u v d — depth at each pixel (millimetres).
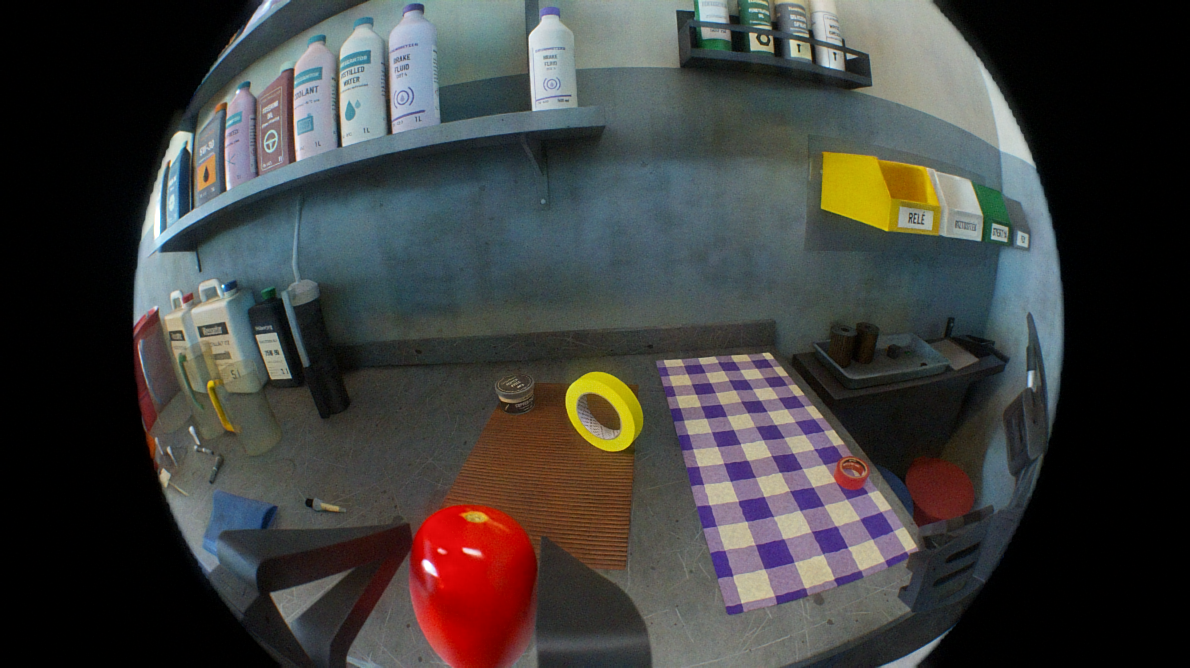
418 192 744
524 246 798
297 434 615
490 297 838
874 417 1009
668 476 530
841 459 483
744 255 814
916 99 651
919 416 1025
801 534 400
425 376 827
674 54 650
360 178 723
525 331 871
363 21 467
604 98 686
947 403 1015
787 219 783
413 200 750
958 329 902
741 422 623
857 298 857
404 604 336
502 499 498
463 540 105
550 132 558
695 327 857
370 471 541
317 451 575
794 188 756
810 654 255
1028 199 571
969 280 839
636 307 855
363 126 531
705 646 293
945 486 875
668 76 669
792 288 844
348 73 486
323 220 752
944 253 806
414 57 504
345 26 575
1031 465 100
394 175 727
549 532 445
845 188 655
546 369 837
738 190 759
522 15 611
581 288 836
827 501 441
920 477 949
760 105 688
